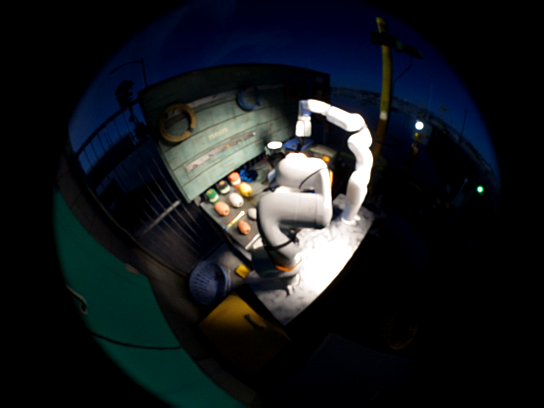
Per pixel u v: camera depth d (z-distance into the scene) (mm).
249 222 894
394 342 554
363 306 1056
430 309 644
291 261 370
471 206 655
